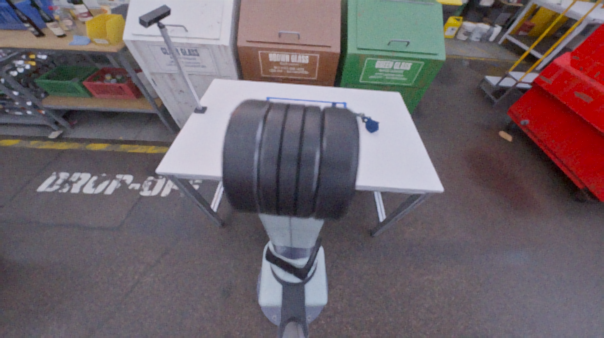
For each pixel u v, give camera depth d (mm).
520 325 1192
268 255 438
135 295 1178
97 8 1605
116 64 2645
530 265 1417
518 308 1247
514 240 1528
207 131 968
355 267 1347
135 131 2019
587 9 3171
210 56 1355
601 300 1298
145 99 1853
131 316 1117
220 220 1406
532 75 2495
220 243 1393
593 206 1769
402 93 1572
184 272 1269
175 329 1094
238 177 120
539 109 2053
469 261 1413
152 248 1346
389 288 1281
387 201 1681
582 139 1722
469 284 1320
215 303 1179
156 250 1340
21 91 1619
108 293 1175
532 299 1283
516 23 3899
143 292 1190
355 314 1185
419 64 1381
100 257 1292
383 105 1192
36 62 1811
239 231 1453
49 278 1201
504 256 1448
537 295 1299
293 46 1311
